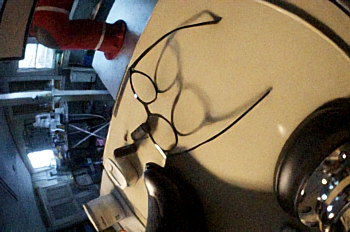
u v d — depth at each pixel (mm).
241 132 138
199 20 153
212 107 158
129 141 276
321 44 64
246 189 133
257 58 117
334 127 55
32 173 2614
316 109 80
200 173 175
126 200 378
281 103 107
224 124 150
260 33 109
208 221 169
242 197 136
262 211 117
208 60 154
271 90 113
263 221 113
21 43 212
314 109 82
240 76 133
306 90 87
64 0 206
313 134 73
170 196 162
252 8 107
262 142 122
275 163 112
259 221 117
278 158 107
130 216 387
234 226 140
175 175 204
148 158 241
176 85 188
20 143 1965
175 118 194
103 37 438
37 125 1229
